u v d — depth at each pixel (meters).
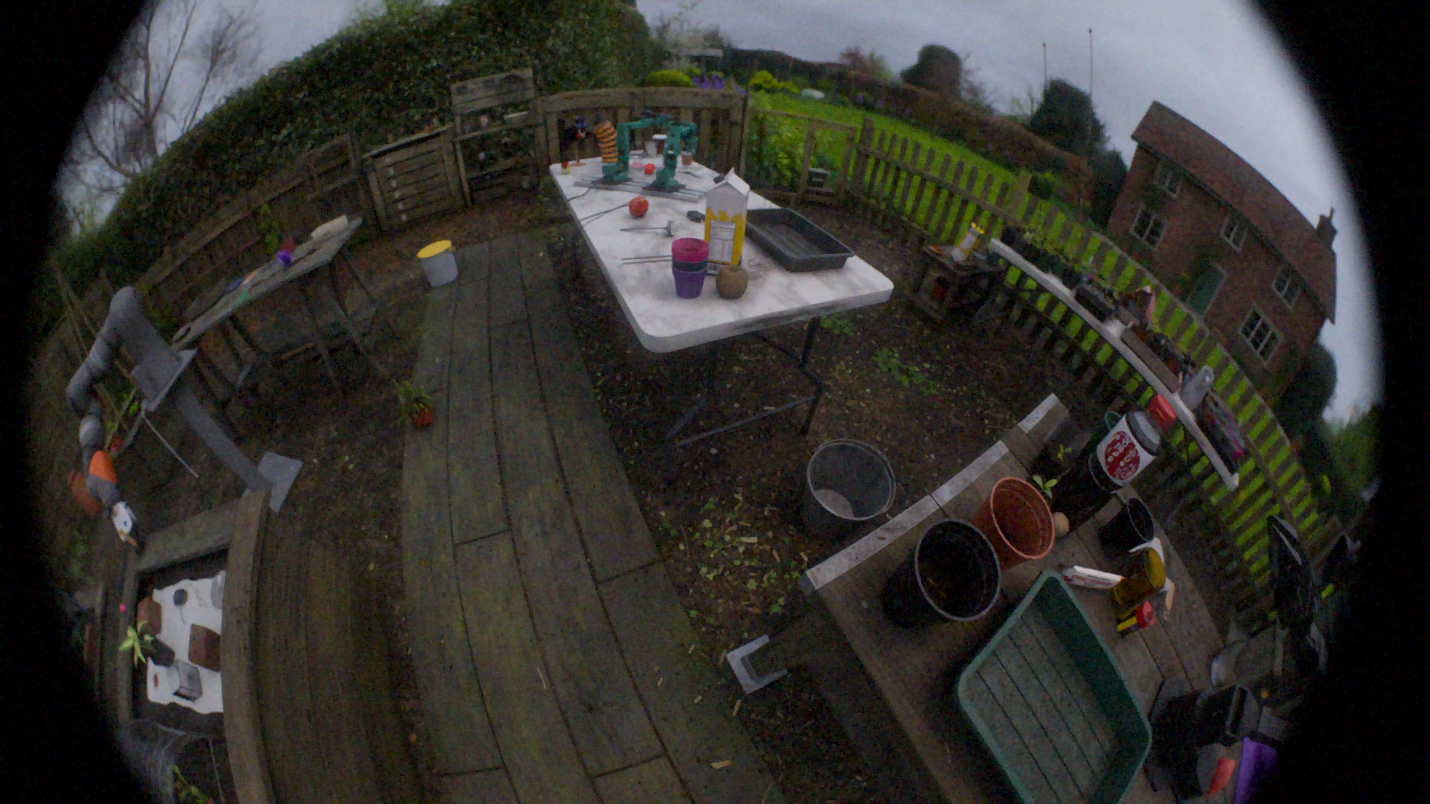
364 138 3.112
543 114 2.899
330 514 1.104
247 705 0.205
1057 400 0.631
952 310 2.424
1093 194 8.620
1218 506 0.884
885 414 1.675
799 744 0.788
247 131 1.748
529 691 0.848
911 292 2.263
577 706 0.841
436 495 1.256
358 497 1.185
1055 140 12.650
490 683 0.841
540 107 2.809
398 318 2.049
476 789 0.596
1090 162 8.296
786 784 0.705
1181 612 0.258
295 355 1.333
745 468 1.450
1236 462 0.520
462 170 3.191
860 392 1.761
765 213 1.215
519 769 0.674
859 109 15.591
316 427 1.389
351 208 2.804
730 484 1.398
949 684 0.295
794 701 0.882
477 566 1.096
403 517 1.168
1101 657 0.240
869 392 1.768
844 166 3.267
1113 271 1.503
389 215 3.055
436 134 3.027
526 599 1.052
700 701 0.882
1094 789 0.131
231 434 1.151
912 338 2.121
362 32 2.097
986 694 0.280
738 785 0.705
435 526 1.170
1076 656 0.275
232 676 0.224
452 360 1.778
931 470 1.460
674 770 0.736
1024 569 0.386
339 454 1.306
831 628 0.377
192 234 1.450
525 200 3.551
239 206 1.809
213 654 0.238
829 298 0.921
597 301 2.177
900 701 0.294
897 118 15.229
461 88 2.762
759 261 1.033
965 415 1.697
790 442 1.543
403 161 3.049
